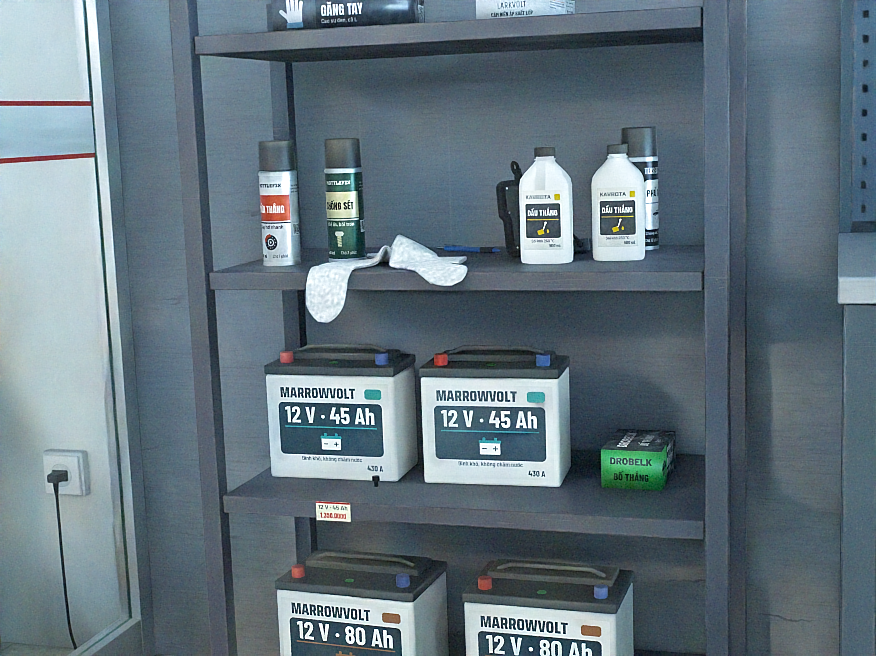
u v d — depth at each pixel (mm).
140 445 2759
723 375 1939
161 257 2677
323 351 2343
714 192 1901
